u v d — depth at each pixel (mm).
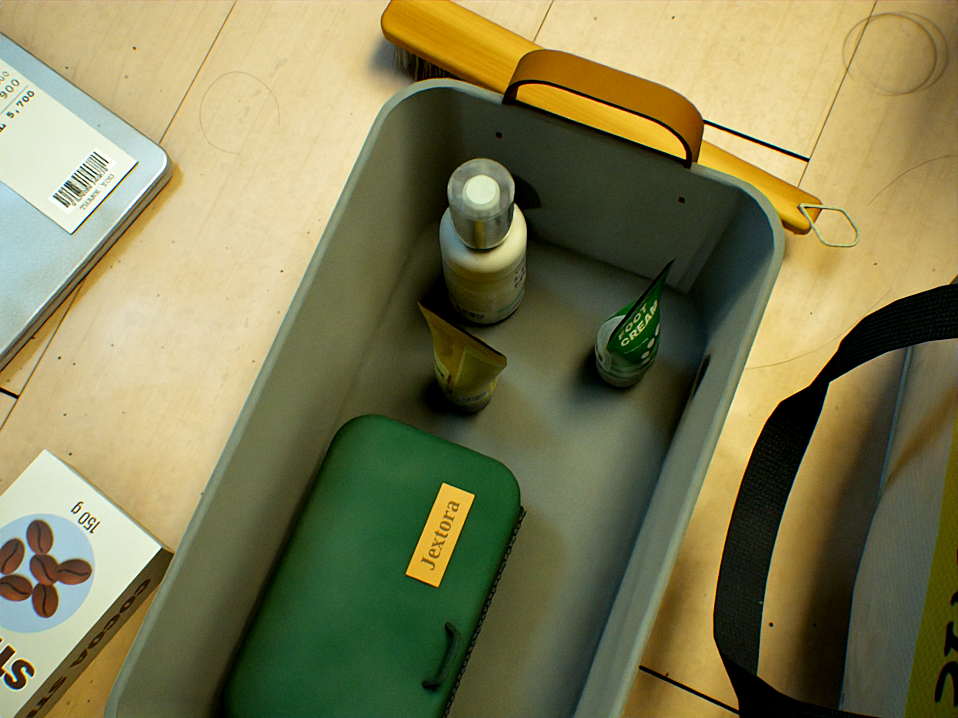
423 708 648
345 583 665
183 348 778
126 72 828
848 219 743
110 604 693
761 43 822
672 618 728
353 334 728
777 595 730
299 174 806
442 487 676
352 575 666
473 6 834
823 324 771
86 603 694
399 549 669
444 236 679
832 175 796
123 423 766
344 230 648
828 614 726
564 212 734
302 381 668
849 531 738
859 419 755
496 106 654
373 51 828
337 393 739
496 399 758
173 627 612
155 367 775
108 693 725
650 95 615
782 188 744
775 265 624
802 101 810
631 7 831
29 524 706
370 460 682
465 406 740
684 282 756
